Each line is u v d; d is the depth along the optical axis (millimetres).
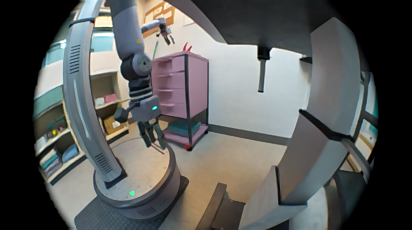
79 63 104
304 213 241
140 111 213
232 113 1058
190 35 878
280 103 806
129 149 496
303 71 583
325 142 68
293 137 170
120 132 1003
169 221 343
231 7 89
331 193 219
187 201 474
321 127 81
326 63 61
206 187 572
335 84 52
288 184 132
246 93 919
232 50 803
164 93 773
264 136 991
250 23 129
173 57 630
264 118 931
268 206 155
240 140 1070
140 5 738
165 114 858
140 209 240
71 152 377
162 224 318
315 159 82
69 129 364
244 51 764
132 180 314
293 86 688
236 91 952
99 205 252
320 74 84
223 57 866
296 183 108
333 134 57
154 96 226
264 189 229
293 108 759
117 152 453
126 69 158
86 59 126
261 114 930
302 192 100
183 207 435
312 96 117
